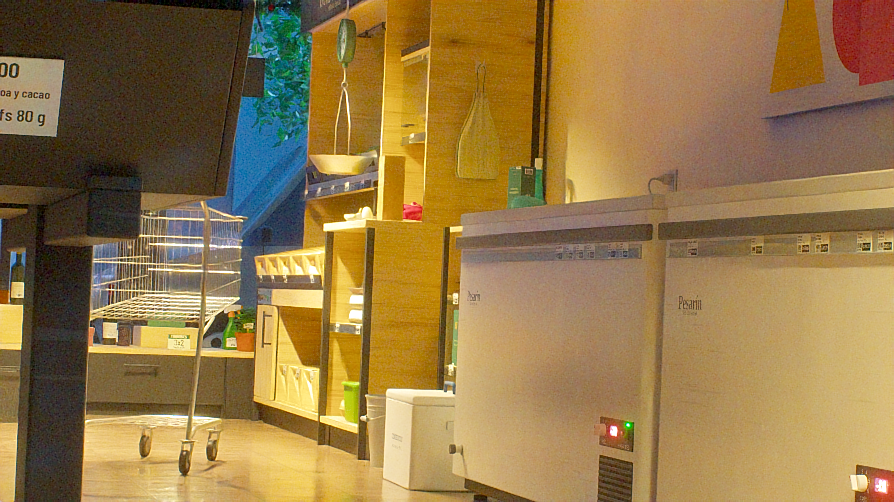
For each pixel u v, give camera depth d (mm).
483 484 6848
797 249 4518
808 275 4472
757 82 6677
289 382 10034
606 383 5645
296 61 15024
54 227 1190
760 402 4679
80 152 1017
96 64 990
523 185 7899
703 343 5010
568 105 8471
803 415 4464
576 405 5871
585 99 8273
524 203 7617
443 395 7306
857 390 4229
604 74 8073
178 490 6885
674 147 7338
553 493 6028
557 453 6010
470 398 6886
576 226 5941
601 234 5699
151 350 10804
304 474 7700
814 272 4444
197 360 7563
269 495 6843
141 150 1022
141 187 1023
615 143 7918
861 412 4207
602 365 5681
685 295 5133
